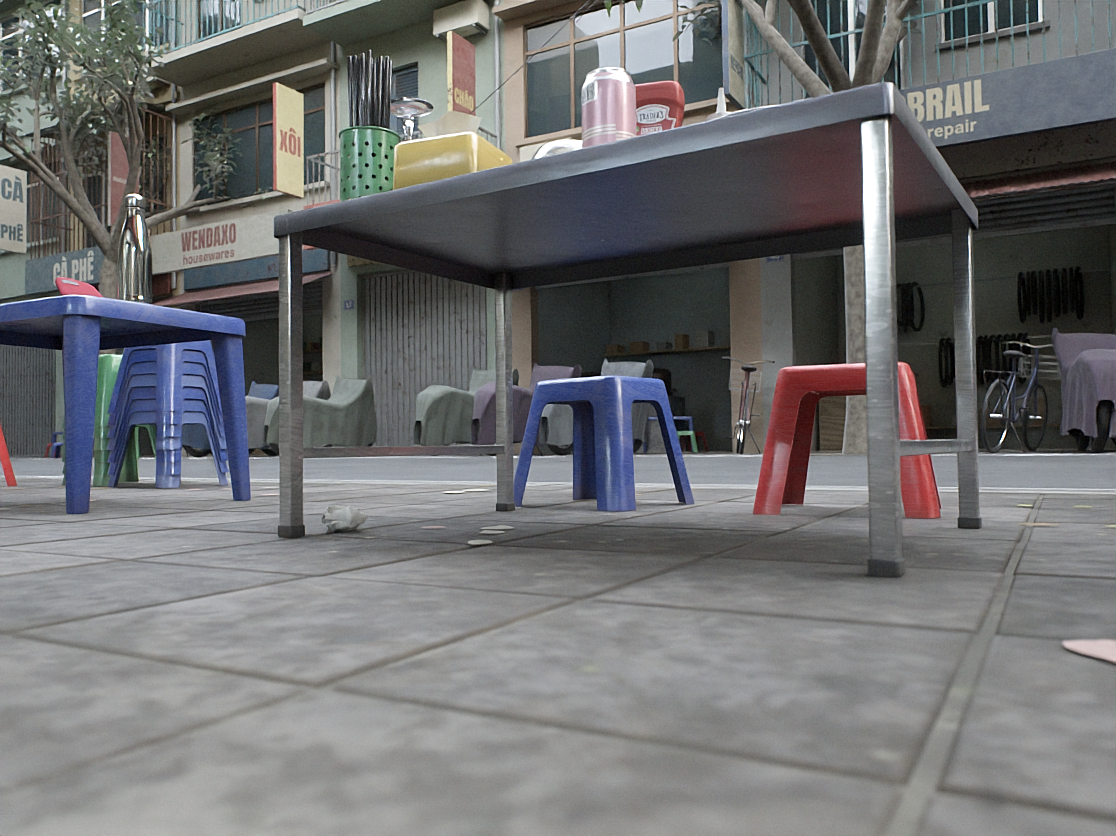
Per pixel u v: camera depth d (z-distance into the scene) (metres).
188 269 14.027
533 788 0.330
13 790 0.341
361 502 2.052
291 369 1.269
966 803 0.312
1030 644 0.551
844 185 1.162
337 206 1.211
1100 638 0.572
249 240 13.248
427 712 0.428
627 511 1.667
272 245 13.008
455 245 1.482
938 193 1.205
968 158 9.211
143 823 0.304
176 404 2.941
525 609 0.686
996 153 9.083
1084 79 7.988
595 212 1.282
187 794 0.329
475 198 1.202
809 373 1.561
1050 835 0.286
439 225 1.346
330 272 13.628
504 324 1.710
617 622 0.638
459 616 0.661
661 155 0.949
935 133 8.593
